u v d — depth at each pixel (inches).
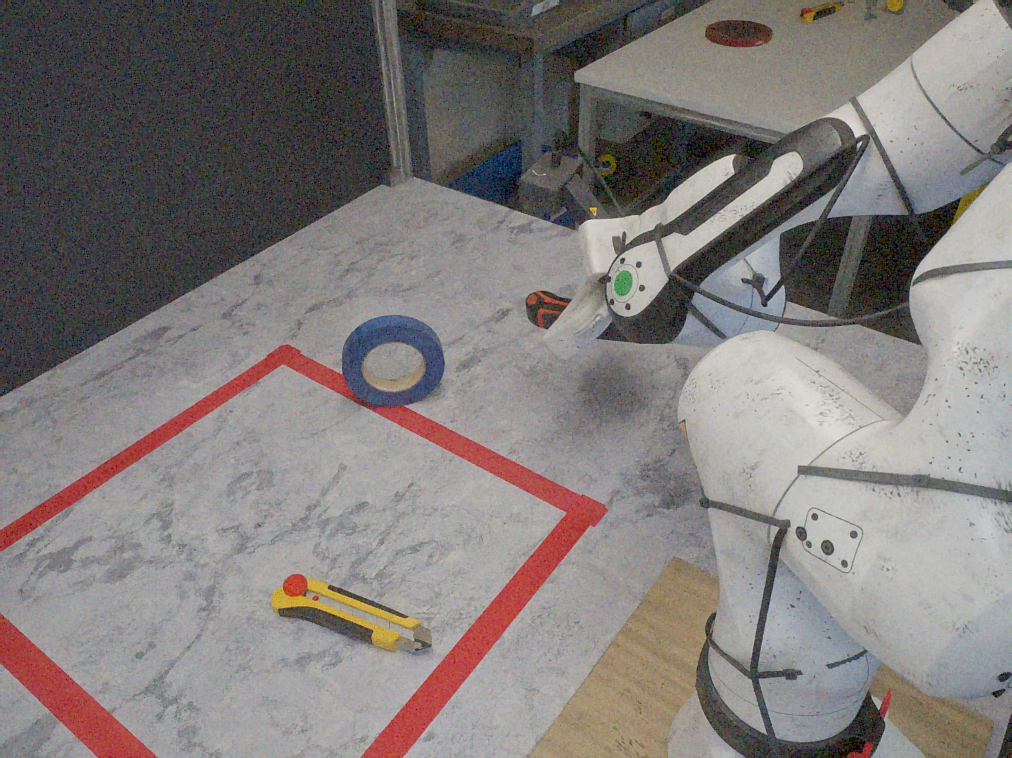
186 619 33.44
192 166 48.70
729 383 20.14
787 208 25.15
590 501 37.65
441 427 41.70
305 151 55.21
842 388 19.04
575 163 35.53
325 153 56.71
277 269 53.60
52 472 40.03
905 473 16.50
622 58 78.18
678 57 77.98
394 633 31.86
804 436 18.32
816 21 84.97
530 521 36.87
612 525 36.56
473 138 101.86
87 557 36.00
